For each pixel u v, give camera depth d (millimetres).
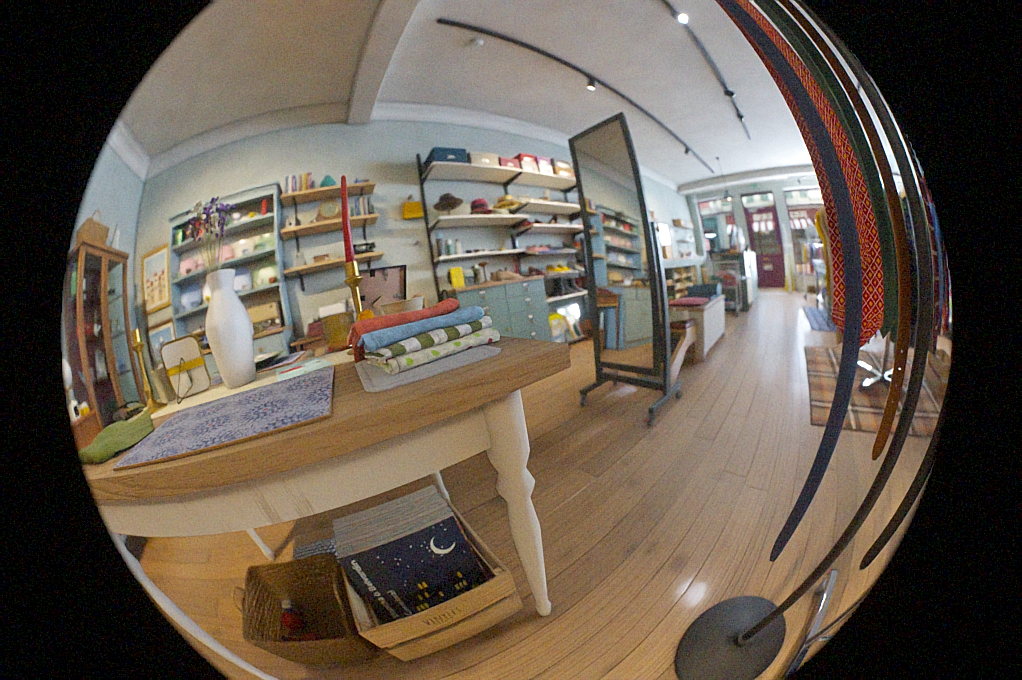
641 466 995
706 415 1196
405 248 2301
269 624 211
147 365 851
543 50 1485
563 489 979
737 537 475
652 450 1076
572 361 2613
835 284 140
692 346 1953
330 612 395
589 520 786
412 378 270
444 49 1344
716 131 2610
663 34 1039
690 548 528
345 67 1191
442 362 318
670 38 1064
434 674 262
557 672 263
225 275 331
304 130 1584
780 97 1176
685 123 2594
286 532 713
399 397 225
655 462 990
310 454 170
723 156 3460
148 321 863
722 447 915
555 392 1971
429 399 228
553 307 3316
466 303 2263
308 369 407
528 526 368
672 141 3236
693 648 198
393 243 2235
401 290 680
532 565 389
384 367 320
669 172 4715
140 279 748
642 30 1062
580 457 1168
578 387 1979
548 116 2691
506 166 2446
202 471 106
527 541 370
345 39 886
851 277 96
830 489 362
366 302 610
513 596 459
